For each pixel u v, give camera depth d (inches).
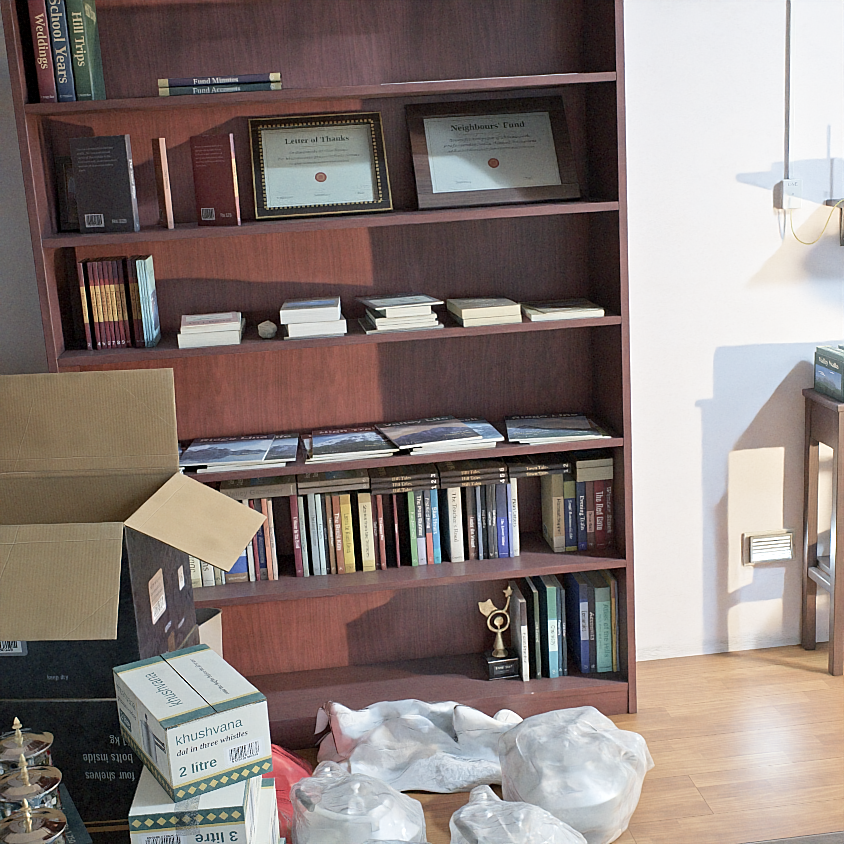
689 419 145.89
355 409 139.91
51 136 129.32
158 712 90.45
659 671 149.12
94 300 125.32
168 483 117.13
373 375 139.26
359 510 134.05
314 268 135.74
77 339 134.40
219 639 137.72
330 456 128.52
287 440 135.71
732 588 151.58
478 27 132.00
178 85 119.41
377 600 145.48
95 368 135.35
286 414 139.08
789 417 147.36
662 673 148.53
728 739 131.84
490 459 137.99
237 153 131.97
